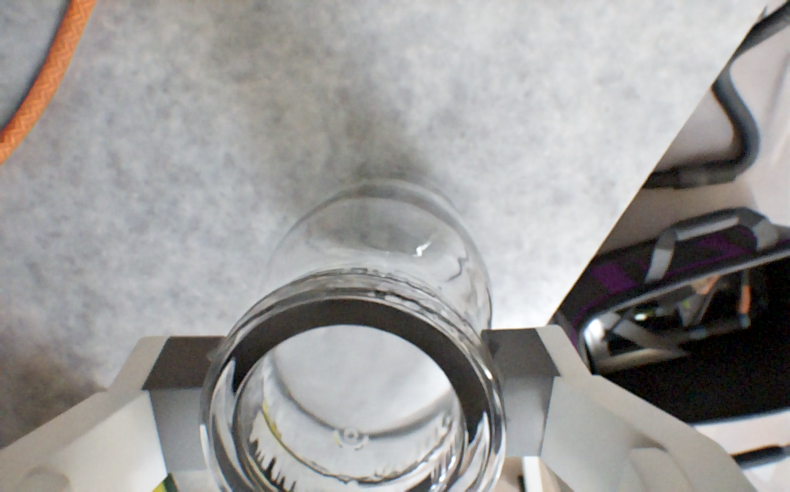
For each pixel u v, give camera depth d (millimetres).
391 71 204
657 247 846
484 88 204
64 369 235
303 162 213
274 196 216
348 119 209
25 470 69
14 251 225
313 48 204
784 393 929
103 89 210
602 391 86
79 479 77
